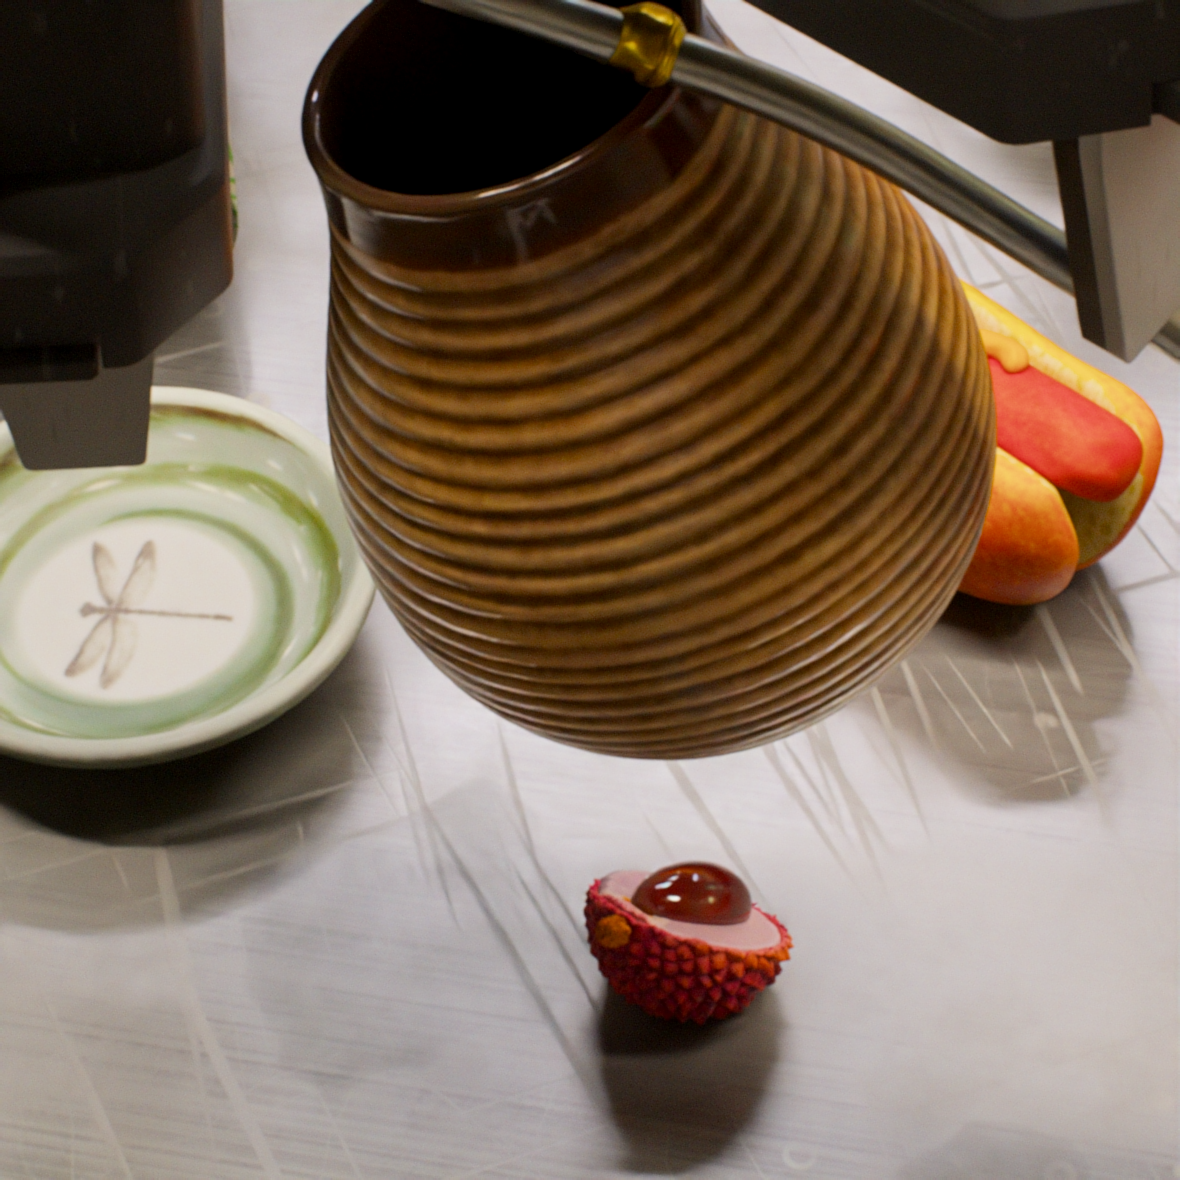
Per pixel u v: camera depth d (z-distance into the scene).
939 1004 0.583
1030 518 0.610
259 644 0.633
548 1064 0.577
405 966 0.592
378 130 0.450
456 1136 0.568
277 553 0.648
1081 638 0.640
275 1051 0.581
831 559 0.437
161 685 0.627
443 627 0.453
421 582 0.449
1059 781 0.617
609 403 0.422
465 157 0.475
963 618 0.645
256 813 0.617
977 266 0.713
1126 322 0.416
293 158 0.744
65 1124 0.571
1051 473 0.613
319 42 0.772
